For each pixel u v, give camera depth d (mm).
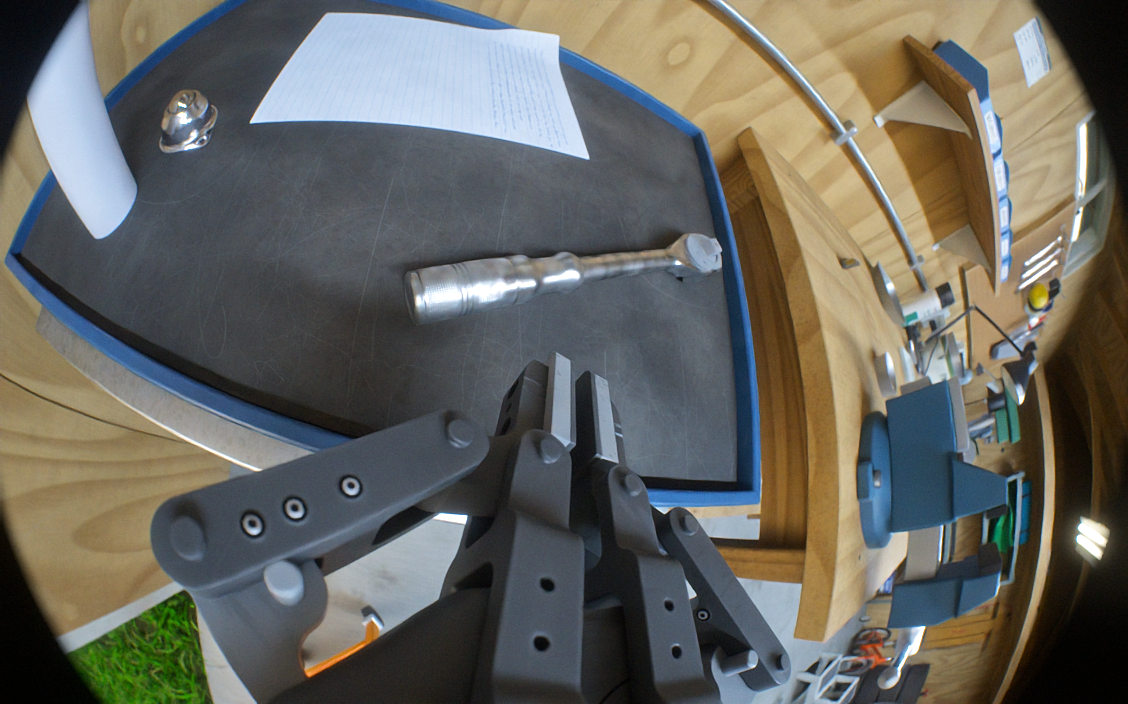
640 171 316
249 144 149
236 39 152
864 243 586
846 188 481
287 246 150
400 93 217
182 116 103
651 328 247
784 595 1343
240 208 139
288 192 157
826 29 246
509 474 63
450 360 175
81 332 55
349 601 653
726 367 275
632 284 253
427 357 170
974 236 380
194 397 95
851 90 312
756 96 388
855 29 222
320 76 188
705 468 229
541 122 275
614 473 76
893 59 226
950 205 387
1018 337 562
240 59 153
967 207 354
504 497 58
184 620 337
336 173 175
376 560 736
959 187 339
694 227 324
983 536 911
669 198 322
